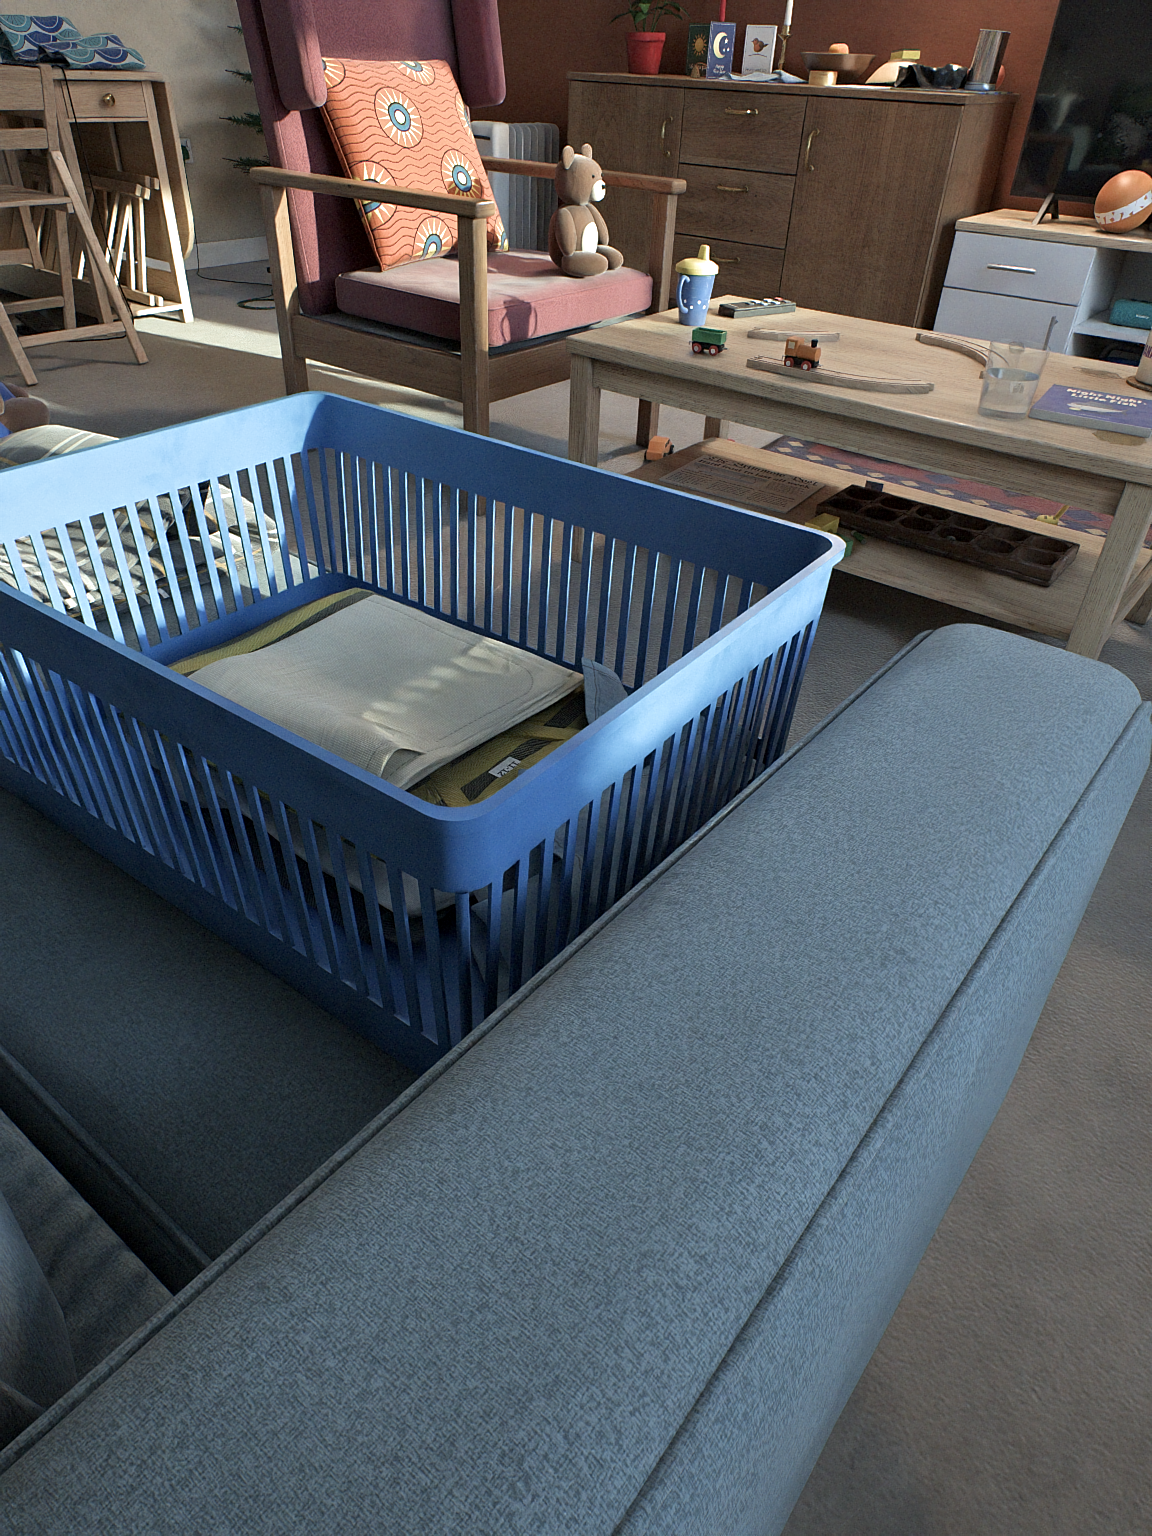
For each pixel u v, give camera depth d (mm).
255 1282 275
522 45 4004
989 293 2996
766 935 386
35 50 3281
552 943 562
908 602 2006
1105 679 563
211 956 594
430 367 2190
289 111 2212
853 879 414
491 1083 328
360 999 517
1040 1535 741
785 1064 337
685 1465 255
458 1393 252
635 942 382
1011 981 412
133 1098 515
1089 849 487
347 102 2188
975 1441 789
